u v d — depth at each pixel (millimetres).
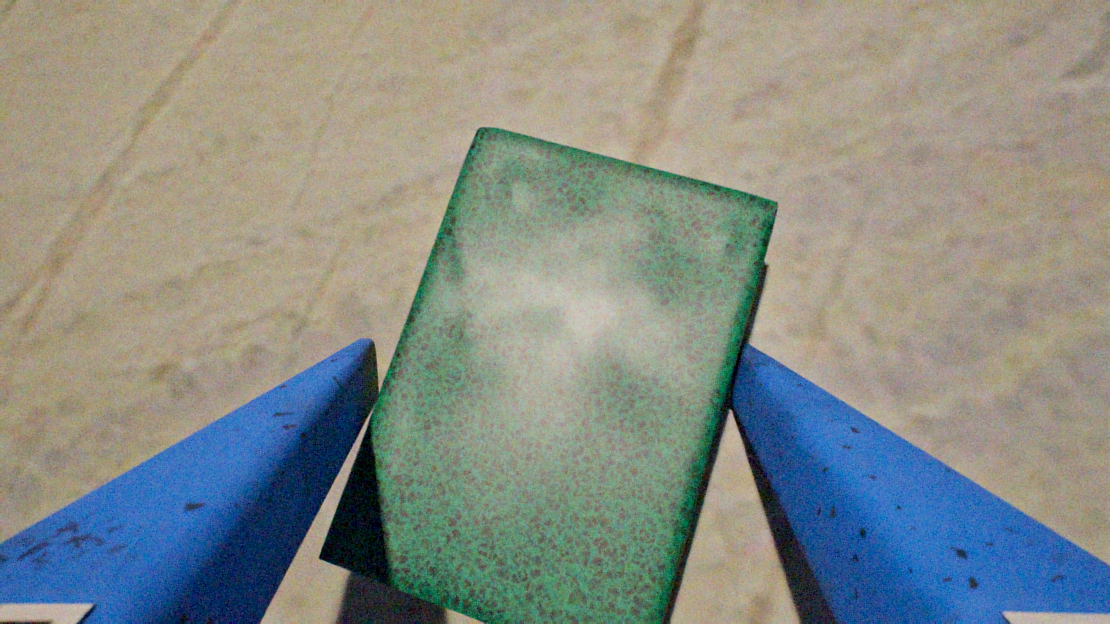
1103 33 178
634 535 137
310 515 120
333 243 194
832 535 104
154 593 77
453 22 204
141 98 213
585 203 151
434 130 197
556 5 201
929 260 171
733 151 184
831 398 130
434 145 196
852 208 177
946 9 185
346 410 139
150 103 212
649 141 188
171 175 205
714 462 167
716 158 184
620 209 150
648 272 147
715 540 164
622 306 146
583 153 154
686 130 187
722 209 148
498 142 156
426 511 142
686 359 142
